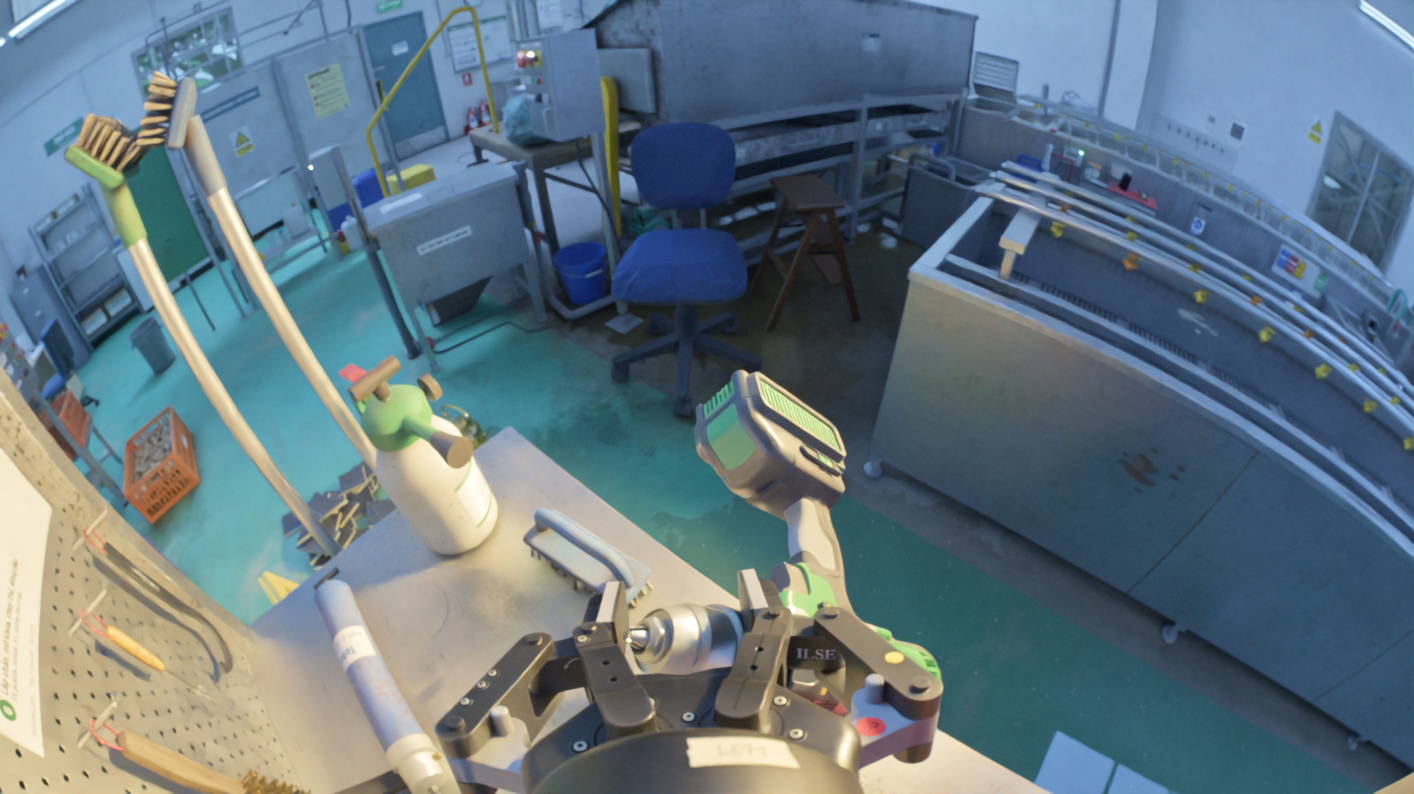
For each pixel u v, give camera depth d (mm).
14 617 131
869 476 1776
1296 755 633
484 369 2372
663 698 126
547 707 148
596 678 128
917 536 1584
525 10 6284
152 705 254
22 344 1979
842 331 2422
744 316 2552
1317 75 1639
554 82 1563
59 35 1553
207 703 348
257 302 3334
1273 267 1942
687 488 1799
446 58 5853
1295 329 1053
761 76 2006
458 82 6199
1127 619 1232
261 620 564
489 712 119
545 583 625
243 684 470
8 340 799
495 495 733
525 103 2319
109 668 223
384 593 611
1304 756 610
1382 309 1247
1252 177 2888
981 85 3192
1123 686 1078
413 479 550
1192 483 913
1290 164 2433
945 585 1443
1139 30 2892
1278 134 2392
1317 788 489
